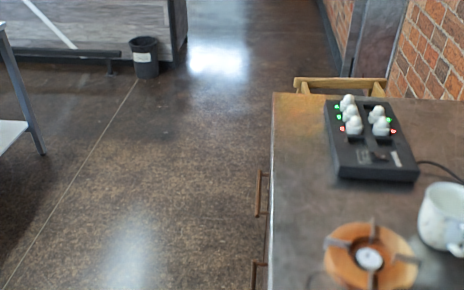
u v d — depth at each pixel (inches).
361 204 30.54
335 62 138.52
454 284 24.71
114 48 133.05
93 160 93.66
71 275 67.46
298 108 42.55
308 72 132.52
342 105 39.42
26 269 68.51
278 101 43.83
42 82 127.39
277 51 147.46
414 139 37.68
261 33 163.18
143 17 125.56
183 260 69.90
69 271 68.13
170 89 123.00
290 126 39.65
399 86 72.27
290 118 40.89
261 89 122.70
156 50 125.71
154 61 126.39
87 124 106.66
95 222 77.43
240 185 86.13
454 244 25.68
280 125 39.81
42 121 108.02
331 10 154.91
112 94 120.51
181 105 114.81
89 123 107.06
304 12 185.89
